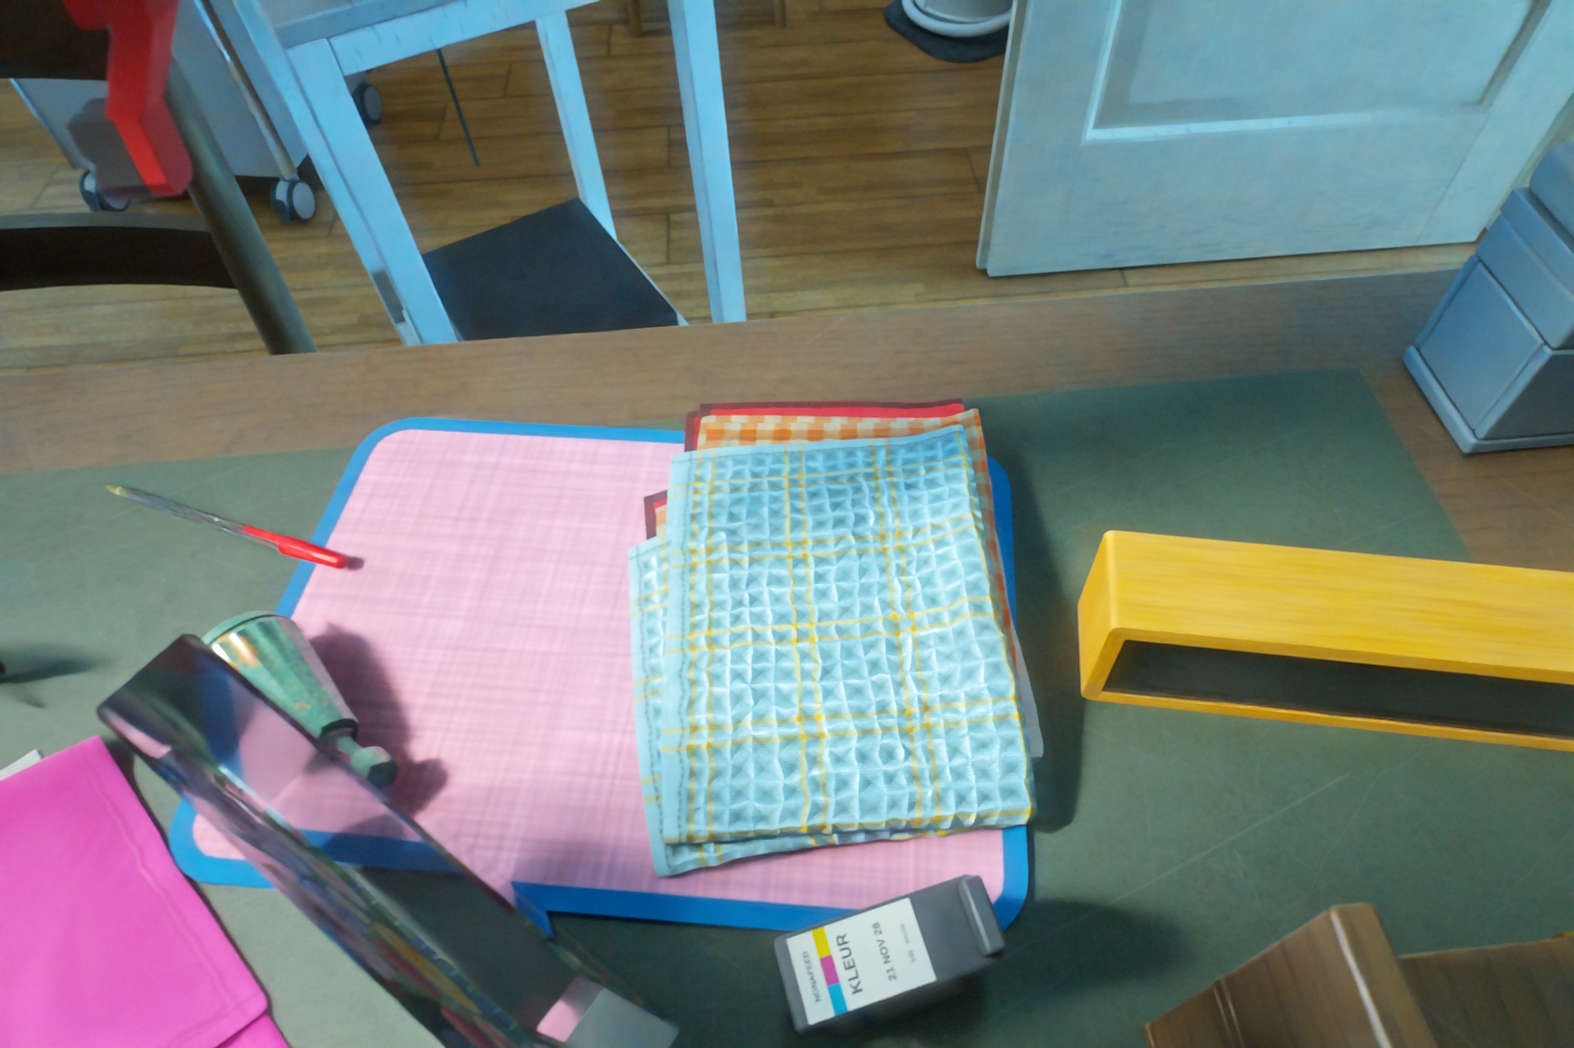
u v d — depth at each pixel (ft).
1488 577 1.043
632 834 1.050
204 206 2.053
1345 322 1.551
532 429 1.414
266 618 1.118
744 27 7.235
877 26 7.222
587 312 3.714
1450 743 1.115
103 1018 0.916
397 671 1.174
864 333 1.548
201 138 1.973
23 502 1.353
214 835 1.053
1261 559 1.061
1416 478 1.354
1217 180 5.036
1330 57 4.552
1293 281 1.615
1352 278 1.617
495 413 1.449
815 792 1.009
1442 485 1.347
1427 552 1.277
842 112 6.508
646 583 1.201
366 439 1.405
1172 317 1.563
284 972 0.978
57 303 5.398
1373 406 1.438
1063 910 1.007
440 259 3.920
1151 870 1.031
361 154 2.409
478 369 1.507
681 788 1.021
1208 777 1.093
